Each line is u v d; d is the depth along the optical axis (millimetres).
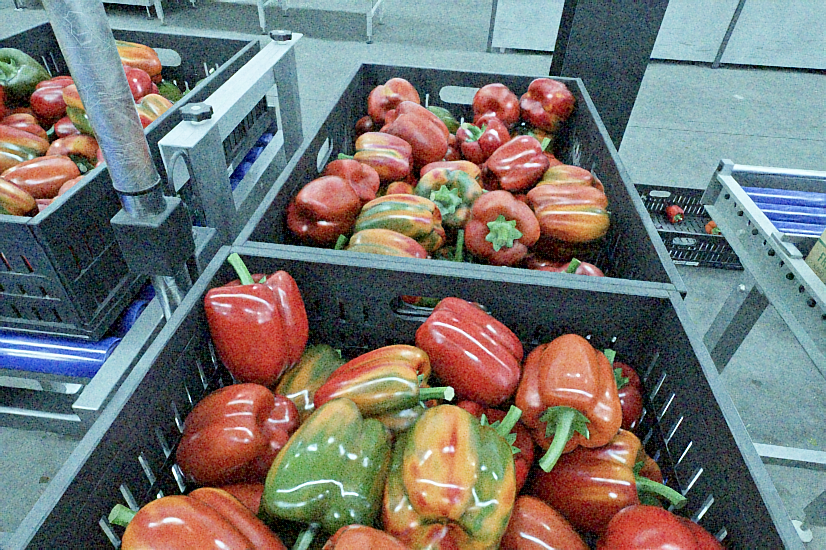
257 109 962
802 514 1374
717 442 337
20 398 687
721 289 2079
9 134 717
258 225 489
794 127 3392
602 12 1665
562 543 340
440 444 304
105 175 550
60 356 569
